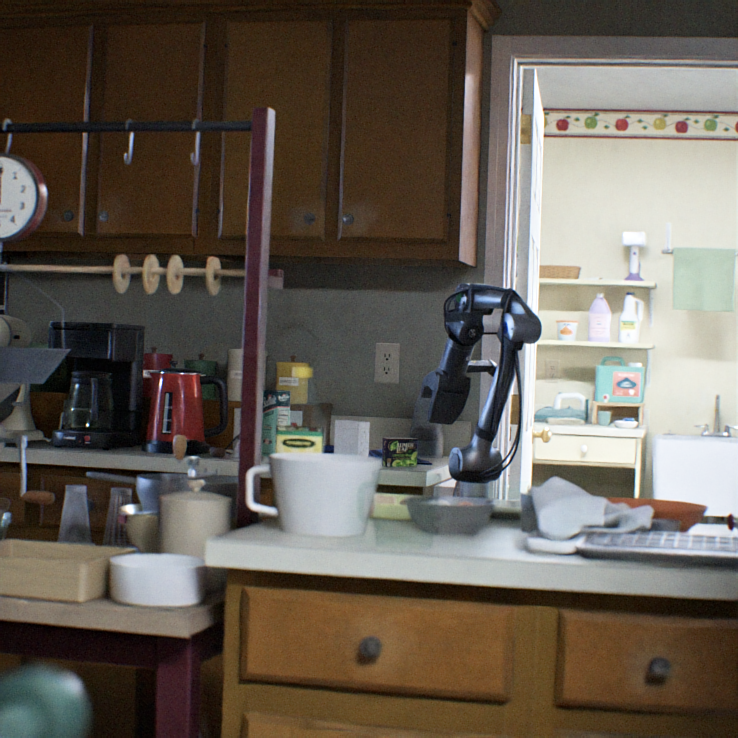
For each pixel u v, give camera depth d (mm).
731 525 2611
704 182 7667
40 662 4055
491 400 3457
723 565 2148
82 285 4715
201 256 4620
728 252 7295
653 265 7723
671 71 6710
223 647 2528
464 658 2188
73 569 2324
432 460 4227
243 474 2562
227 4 4279
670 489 7126
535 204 4902
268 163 2571
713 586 2091
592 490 7784
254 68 4257
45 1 4383
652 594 2110
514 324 3351
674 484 7121
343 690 2249
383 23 4175
